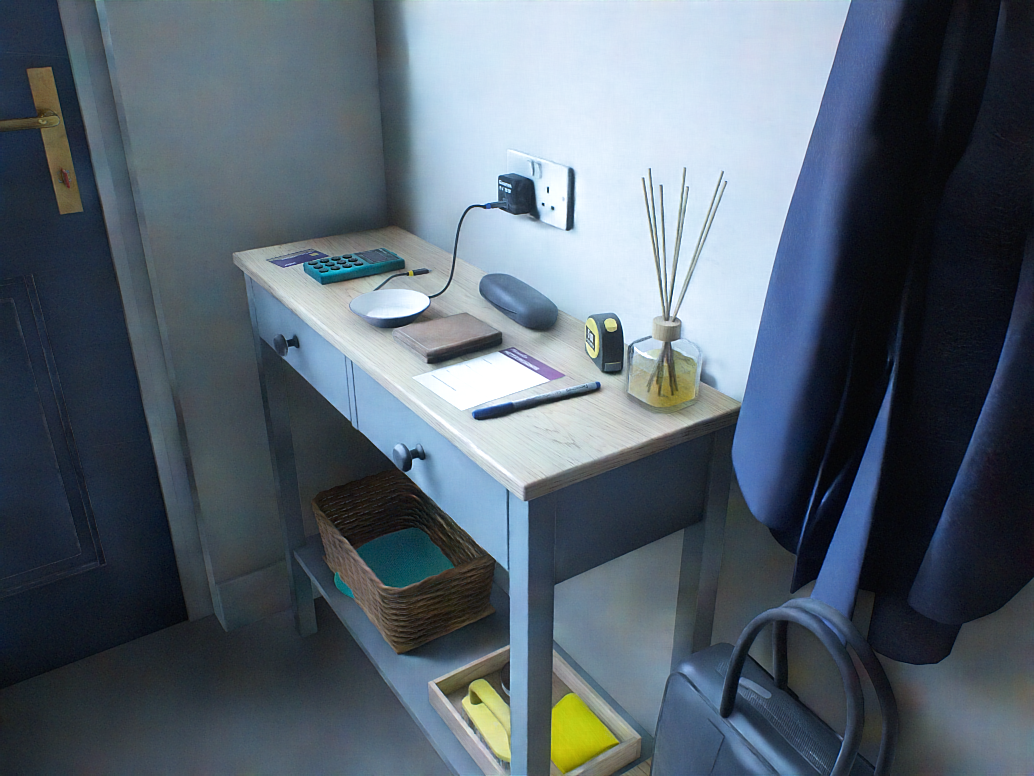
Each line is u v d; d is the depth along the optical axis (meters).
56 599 1.671
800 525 0.879
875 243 0.655
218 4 1.392
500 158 1.317
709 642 1.150
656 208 1.063
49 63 1.347
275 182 1.547
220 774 1.513
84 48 1.366
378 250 1.431
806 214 0.737
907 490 0.719
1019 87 0.567
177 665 1.742
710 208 0.919
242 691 1.682
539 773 1.047
